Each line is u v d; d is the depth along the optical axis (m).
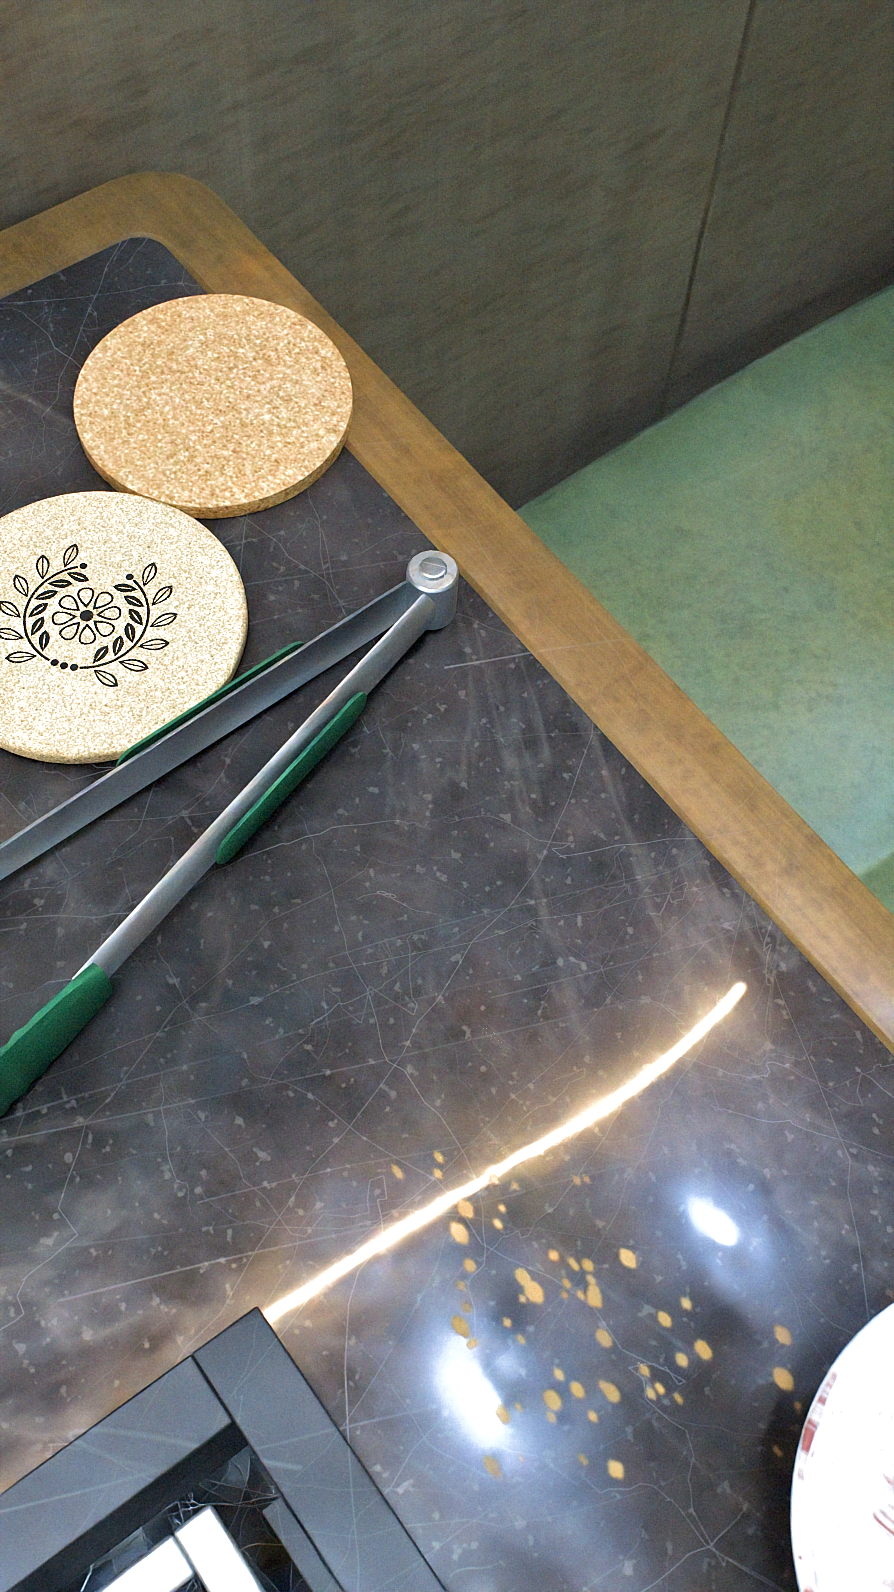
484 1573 0.379
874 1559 0.370
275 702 0.491
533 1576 0.379
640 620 0.899
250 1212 0.417
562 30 0.708
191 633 0.492
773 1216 0.420
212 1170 0.422
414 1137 0.428
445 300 0.804
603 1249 0.415
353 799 0.476
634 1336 0.405
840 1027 0.446
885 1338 0.358
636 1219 0.419
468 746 0.485
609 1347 0.404
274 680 0.481
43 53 0.553
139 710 0.479
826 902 0.464
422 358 0.829
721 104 0.825
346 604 0.509
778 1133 0.431
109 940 0.428
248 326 0.554
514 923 0.458
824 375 0.974
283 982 0.448
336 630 0.485
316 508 0.526
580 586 0.515
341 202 0.702
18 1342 0.400
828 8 0.821
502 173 0.757
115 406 0.536
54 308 0.565
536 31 0.698
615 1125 0.431
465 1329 0.404
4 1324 0.402
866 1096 0.437
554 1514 0.385
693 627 0.897
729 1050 0.442
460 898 0.461
